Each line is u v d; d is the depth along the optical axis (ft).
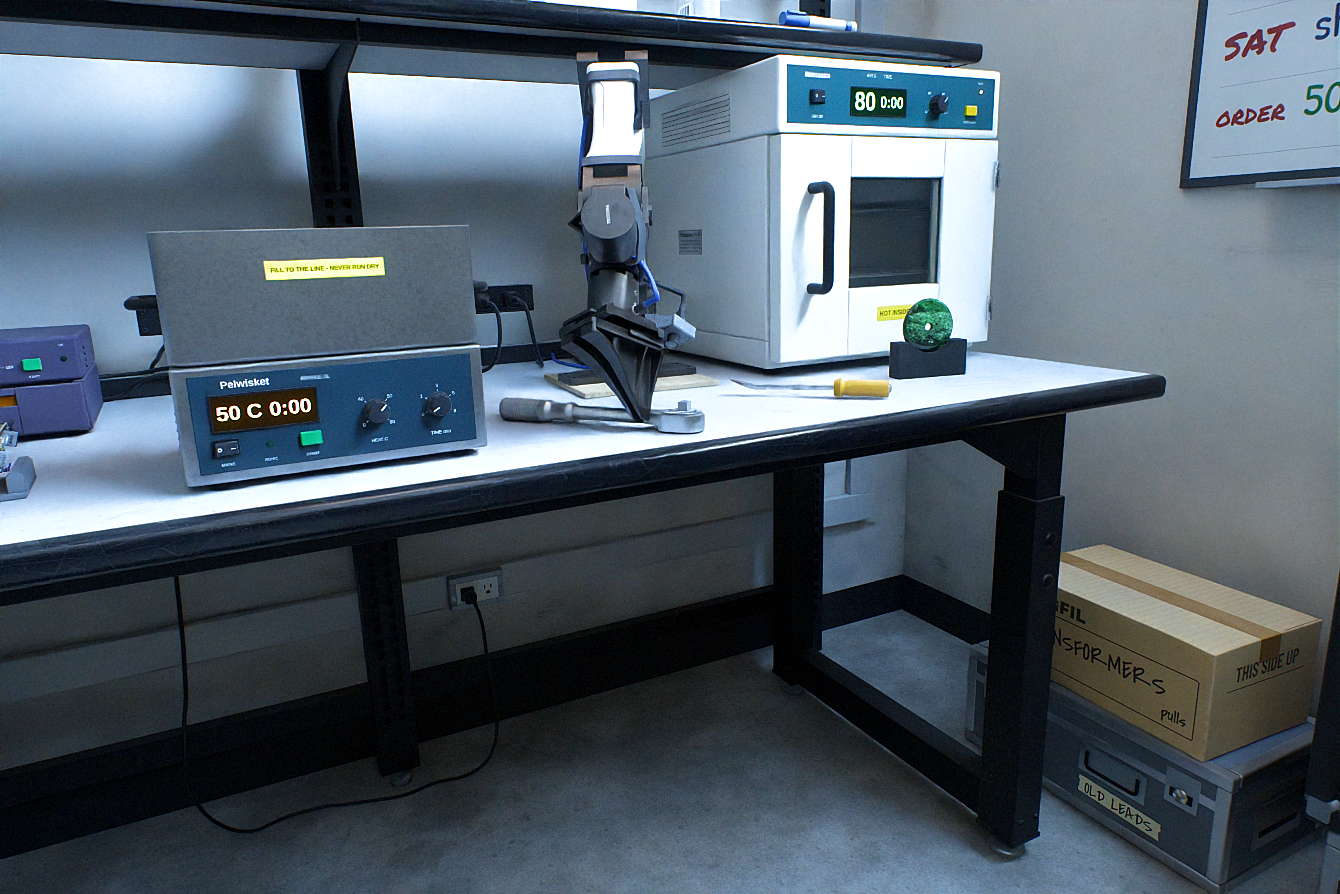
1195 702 4.251
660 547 6.313
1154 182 5.143
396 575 5.073
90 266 4.488
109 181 4.456
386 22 3.491
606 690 6.412
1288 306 4.589
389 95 4.978
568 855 4.709
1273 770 4.275
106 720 4.932
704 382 4.042
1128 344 5.425
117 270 4.545
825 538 7.106
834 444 3.166
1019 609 4.244
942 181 4.397
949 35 6.359
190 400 2.428
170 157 4.556
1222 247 4.848
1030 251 5.979
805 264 4.103
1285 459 4.701
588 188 3.217
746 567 6.795
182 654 4.641
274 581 5.203
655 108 4.904
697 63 4.139
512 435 3.153
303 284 2.512
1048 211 5.811
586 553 6.046
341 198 4.552
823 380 4.130
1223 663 4.168
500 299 4.884
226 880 4.602
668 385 3.974
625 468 2.792
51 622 4.716
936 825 4.856
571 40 3.845
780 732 5.812
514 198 5.417
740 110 4.156
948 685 6.346
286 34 3.345
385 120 4.994
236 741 4.865
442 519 2.813
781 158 3.935
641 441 2.996
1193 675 4.244
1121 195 5.337
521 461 2.772
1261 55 4.505
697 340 4.823
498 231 5.411
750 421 3.265
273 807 5.194
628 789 5.259
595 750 5.673
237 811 5.167
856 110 4.076
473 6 3.442
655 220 5.081
